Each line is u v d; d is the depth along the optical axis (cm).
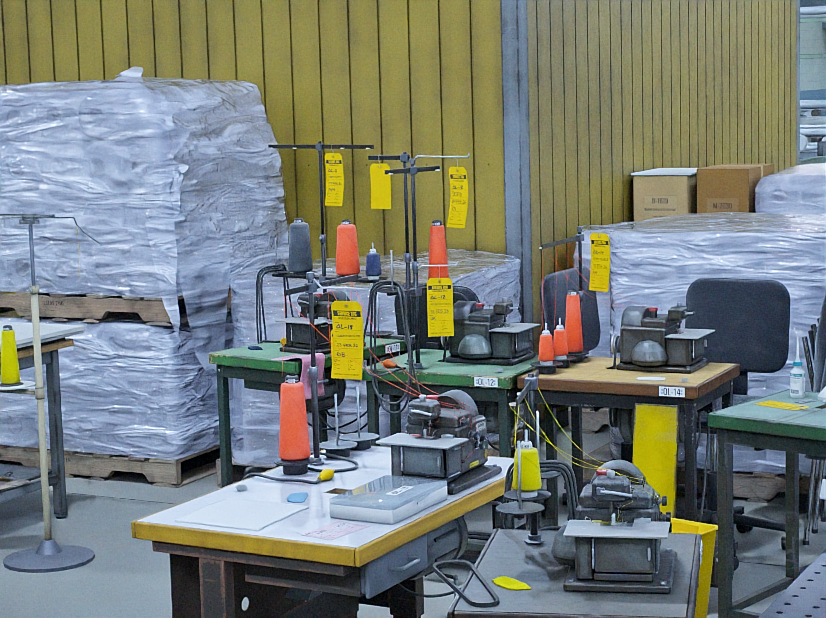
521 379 588.1
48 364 715.4
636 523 345.2
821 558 328.6
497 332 614.3
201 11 892.7
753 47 1160.5
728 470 518.2
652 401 570.2
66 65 935.5
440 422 434.2
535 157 838.5
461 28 828.4
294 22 869.0
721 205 933.7
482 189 834.2
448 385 599.1
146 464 779.0
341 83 861.4
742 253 712.5
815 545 651.2
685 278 734.5
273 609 450.3
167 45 904.7
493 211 833.1
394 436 435.9
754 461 725.7
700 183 937.7
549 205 856.1
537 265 845.2
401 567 392.3
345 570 383.0
